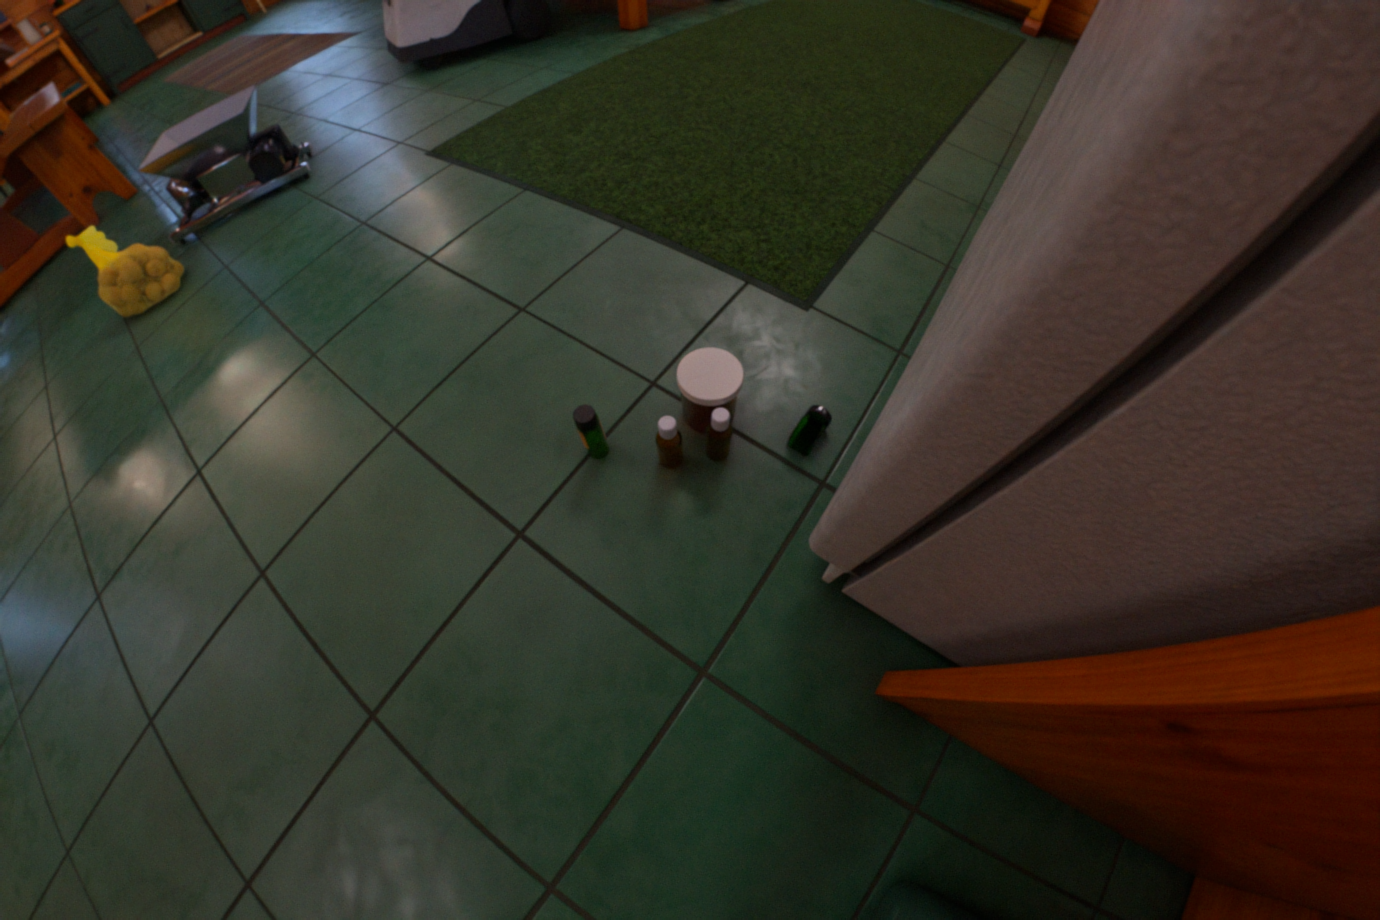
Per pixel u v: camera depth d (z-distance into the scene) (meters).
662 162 0.987
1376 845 0.116
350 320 0.770
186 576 0.543
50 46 1.519
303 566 0.562
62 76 1.856
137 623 0.503
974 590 0.346
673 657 0.531
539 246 0.853
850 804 0.459
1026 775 0.439
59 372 0.741
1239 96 0.068
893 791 0.464
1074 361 0.157
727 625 0.549
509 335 0.747
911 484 0.289
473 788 0.457
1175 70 0.075
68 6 1.491
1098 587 0.247
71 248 1.027
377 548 0.579
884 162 1.022
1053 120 0.287
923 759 0.479
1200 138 0.081
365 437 0.656
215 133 0.780
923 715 0.485
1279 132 0.066
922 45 1.542
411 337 0.747
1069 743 0.282
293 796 0.431
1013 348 0.172
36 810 0.347
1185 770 0.201
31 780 0.365
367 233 0.894
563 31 1.518
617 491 0.624
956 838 0.437
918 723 0.497
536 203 0.921
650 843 0.440
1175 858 0.368
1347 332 0.082
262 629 0.519
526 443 0.655
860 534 0.388
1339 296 0.079
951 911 0.333
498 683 0.511
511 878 0.416
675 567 0.580
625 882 0.421
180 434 0.658
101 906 0.314
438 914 0.391
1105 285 0.129
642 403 0.687
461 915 0.393
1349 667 0.087
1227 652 0.140
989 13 2.069
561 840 0.438
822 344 0.746
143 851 0.364
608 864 0.429
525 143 1.041
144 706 0.453
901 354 0.744
